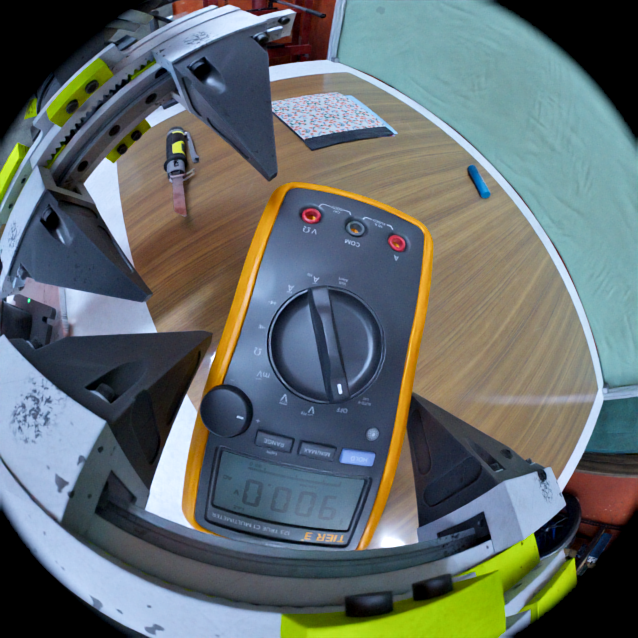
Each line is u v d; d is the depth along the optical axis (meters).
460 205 0.283
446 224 0.270
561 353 0.252
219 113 0.055
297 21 0.485
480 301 0.250
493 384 0.229
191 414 0.196
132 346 0.052
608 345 0.238
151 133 0.277
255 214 0.246
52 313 0.175
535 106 0.152
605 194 0.132
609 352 0.237
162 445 0.053
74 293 0.205
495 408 0.223
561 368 0.246
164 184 0.249
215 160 0.263
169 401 0.055
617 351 0.212
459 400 0.221
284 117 0.291
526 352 0.243
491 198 0.301
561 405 0.233
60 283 0.052
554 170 0.215
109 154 0.065
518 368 0.237
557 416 0.228
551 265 0.290
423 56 0.241
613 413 0.541
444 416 0.084
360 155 0.284
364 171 0.277
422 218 0.267
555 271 0.289
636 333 0.148
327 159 0.276
